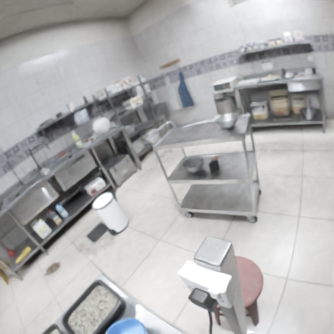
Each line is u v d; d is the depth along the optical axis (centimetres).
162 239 173.4
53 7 178.7
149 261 154.3
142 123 383.1
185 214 185.3
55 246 217.6
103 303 39.2
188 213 182.0
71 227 247.7
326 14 150.3
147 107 424.9
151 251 164.2
